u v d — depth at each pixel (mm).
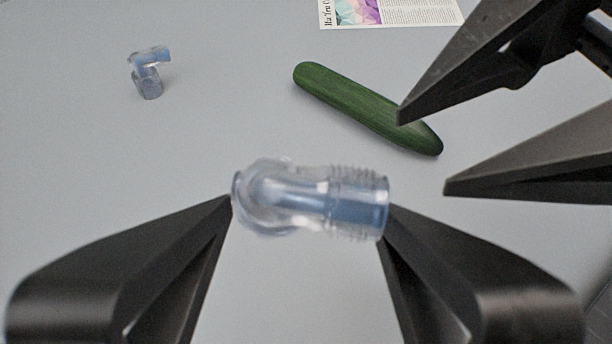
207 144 432
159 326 104
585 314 280
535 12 139
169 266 92
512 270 80
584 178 130
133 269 78
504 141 430
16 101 473
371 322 322
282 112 458
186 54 521
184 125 448
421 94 145
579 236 364
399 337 315
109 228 374
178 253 96
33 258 357
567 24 154
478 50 140
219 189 398
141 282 78
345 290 337
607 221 373
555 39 159
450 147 426
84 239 368
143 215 382
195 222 108
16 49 530
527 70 172
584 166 115
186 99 472
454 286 80
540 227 370
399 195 392
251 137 437
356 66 504
